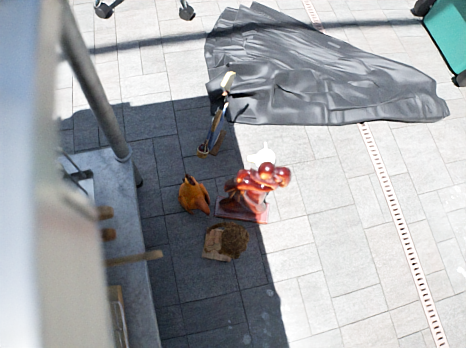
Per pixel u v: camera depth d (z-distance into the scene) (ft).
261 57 3.970
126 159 2.758
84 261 0.786
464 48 4.285
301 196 3.692
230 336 3.072
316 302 3.256
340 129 4.057
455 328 3.244
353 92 4.120
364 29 4.796
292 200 3.652
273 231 3.504
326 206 3.660
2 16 0.595
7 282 0.419
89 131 3.758
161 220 3.446
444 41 4.606
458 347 3.171
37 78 0.559
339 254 3.464
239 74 3.899
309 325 3.174
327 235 3.533
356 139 4.023
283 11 4.766
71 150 3.651
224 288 3.243
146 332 2.301
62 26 1.341
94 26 4.385
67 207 0.738
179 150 3.765
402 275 3.424
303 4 4.876
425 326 3.230
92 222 0.948
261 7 4.745
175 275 3.251
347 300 3.283
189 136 3.839
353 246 3.509
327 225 3.576
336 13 4.869
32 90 0.540
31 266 0.433
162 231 3.405
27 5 0.610
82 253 0.784
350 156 3.925
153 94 4.014
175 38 4.384
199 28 4.485
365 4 5.030
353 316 3.225
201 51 4.330
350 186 3.776
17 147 0.494
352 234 3.560
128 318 2.327
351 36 4.703
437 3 4.565
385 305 3.288
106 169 2.748
